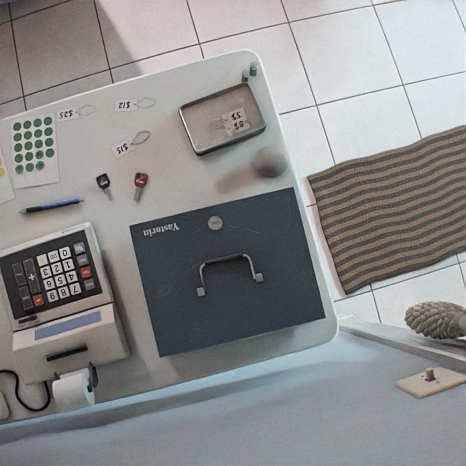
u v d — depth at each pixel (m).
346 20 1.972
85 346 1.077
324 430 0.650
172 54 1.959
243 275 1.062
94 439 0.952
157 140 1.177
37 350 1.074
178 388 1.348
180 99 1.184
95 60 1.958
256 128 1.175
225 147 1.175
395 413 0.628
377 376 0.860
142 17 1.973
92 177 1.170
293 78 1.951
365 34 1.967
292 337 1.141
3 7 1.981
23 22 1.974
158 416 1.036
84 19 1.973
